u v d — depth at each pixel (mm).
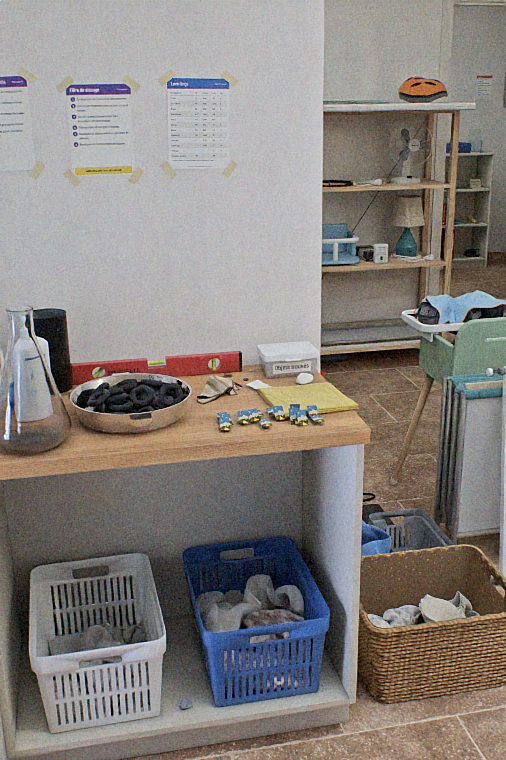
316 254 2304
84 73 2039
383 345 5037
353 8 4771
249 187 2209
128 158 2121
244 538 2500
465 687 2359
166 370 2242
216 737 2189
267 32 2098
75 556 2402
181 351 2309
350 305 5329
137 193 2153
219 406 2041
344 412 1994
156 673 2066
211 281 2266
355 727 2245
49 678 1998
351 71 4879
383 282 5327
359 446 1953
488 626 2279
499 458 2855
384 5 4802
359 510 2007
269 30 2097
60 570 2365
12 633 2201
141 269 2216
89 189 2125
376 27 4831
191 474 2399
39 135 2061
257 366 2329
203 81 2101
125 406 1928
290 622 2269
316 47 2134
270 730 2219
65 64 2023
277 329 2348
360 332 5166
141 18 2027
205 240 2228
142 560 2406
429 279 5374
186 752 2167
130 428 1875
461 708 2308
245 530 2492
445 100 5036
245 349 2346
